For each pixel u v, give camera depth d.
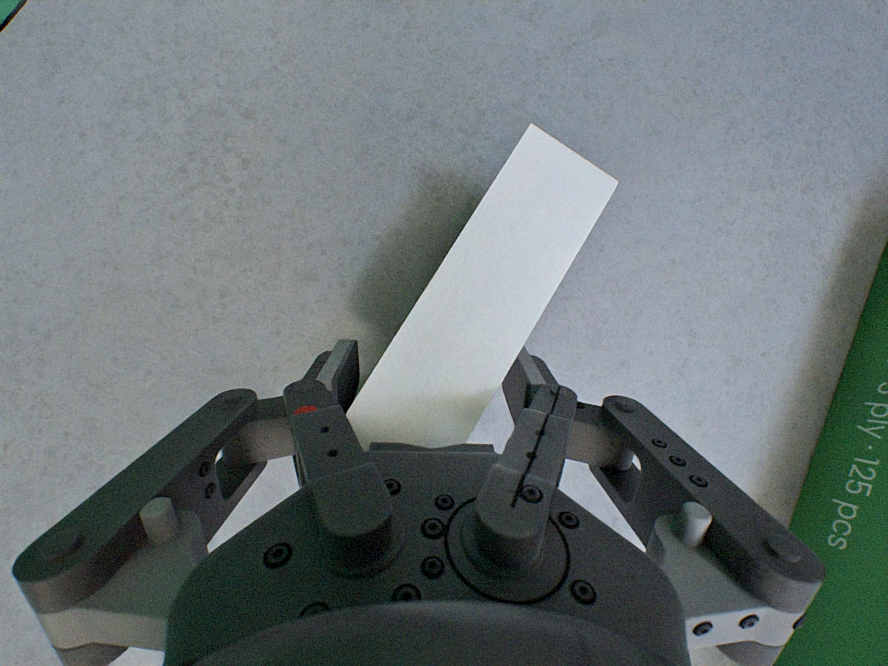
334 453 0.082
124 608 0.062
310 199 0.198
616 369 0.209
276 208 0.196
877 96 0.241
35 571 0.060
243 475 0.107
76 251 0.185
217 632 0.054
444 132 0.209
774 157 0.230
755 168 0.228
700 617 0.064
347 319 0.196
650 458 0.092
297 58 0.203
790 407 0.218
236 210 0.194
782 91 0.234
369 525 0.061
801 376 0.221
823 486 0.205
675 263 0.218
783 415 0.218
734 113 0.229
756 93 0.232
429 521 0.072
